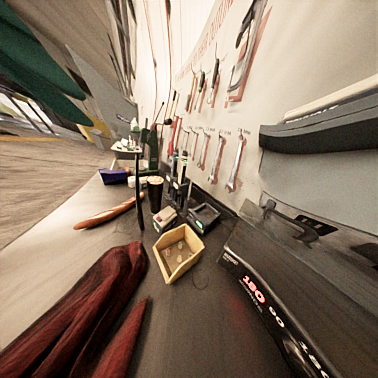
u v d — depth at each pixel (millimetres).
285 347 155
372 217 203
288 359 161
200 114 502
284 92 241
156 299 158
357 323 119
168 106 837
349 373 131
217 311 167
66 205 292
